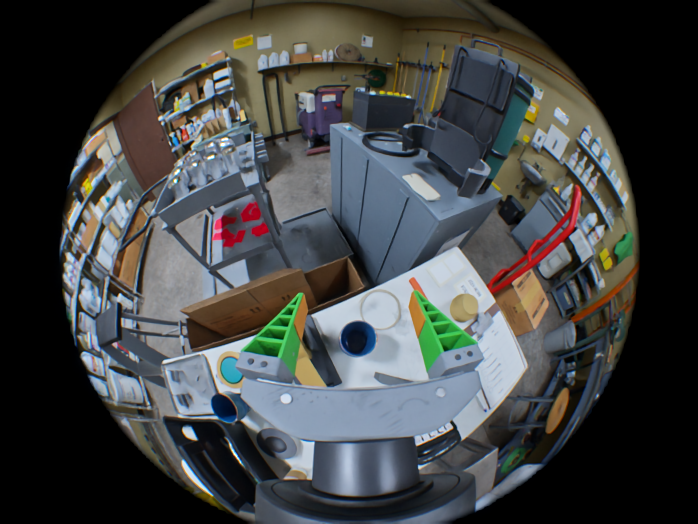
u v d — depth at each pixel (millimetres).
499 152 409
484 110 314
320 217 1404
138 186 1573
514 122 294
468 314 407
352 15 979
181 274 1243
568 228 247
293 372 104
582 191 652
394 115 819
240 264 1144
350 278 992
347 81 2299
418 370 393
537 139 966
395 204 679
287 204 1749
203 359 343
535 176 1132
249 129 1324
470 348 86
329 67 1945
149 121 845
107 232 543
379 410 59
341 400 65
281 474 182
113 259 673
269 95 2008
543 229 1190
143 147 1080
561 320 1032
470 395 57
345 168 974
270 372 80
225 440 215
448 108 423
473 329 445
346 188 1076
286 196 1818
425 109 2426
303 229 1332
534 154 1164
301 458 233
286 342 101
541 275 1394
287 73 1726
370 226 967
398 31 1382
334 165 1111
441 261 579
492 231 1712
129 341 224
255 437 252
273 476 160
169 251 1369
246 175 557
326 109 1806
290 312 135
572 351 575
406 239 699
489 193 617
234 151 490
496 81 202
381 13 947
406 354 419
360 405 62
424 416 53
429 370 99
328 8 755
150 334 521
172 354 829
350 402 64
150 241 1426
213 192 447
